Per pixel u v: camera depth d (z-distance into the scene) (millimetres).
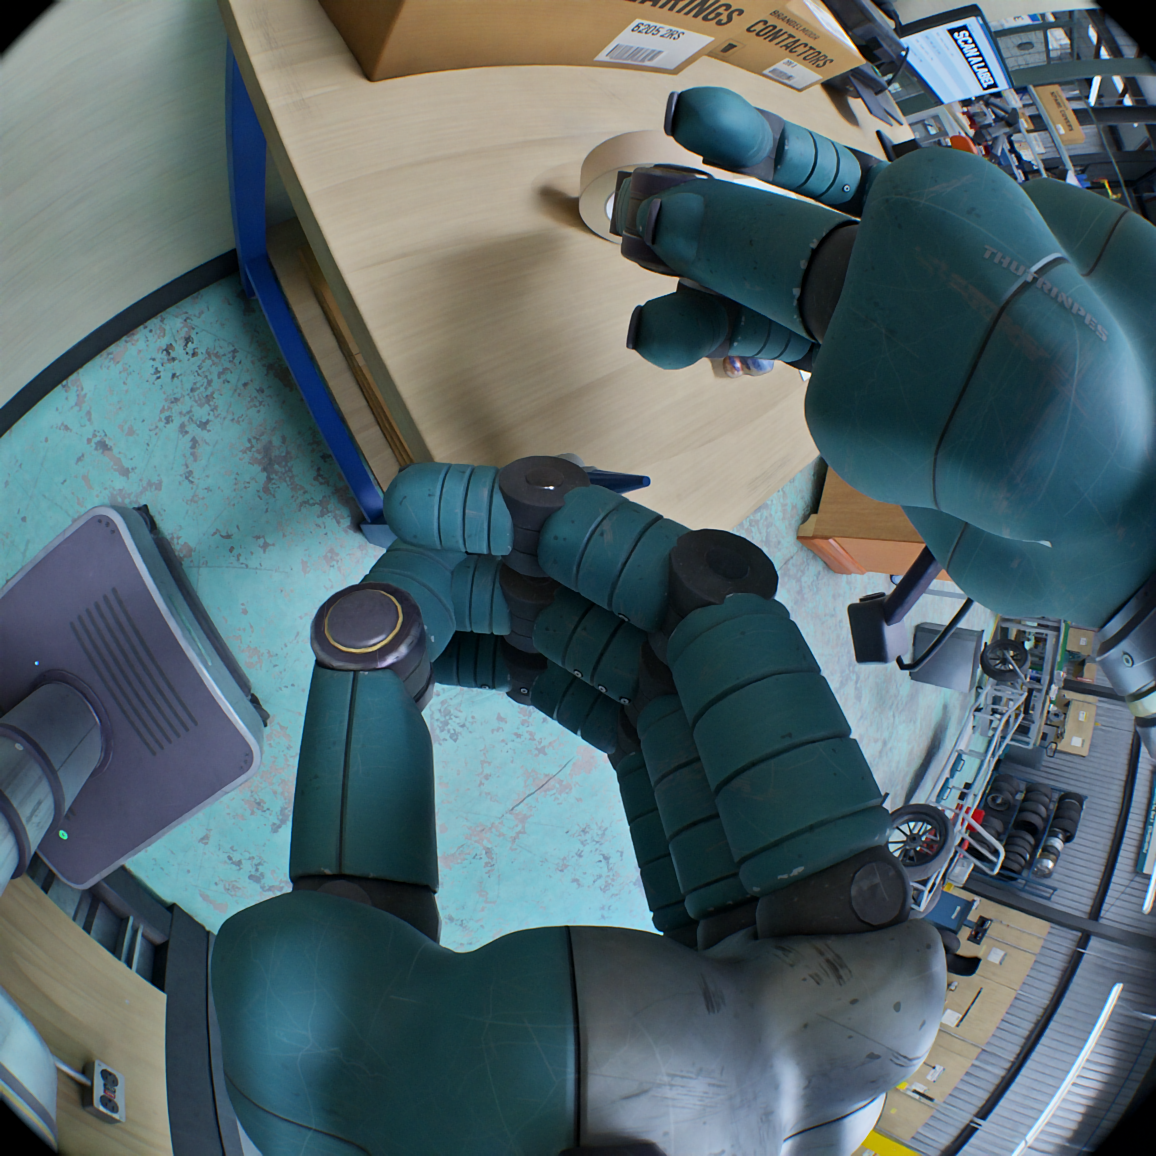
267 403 877
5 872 182
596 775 1429
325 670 122
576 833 1416
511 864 1305
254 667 919
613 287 277
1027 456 54
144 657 581
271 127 160
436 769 1164
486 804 1246
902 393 73
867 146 494
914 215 57
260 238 604
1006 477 58
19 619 436
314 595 981
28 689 443
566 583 134
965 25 216
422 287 218
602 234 263
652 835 140
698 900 99
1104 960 2215
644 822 144
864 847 67
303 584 966
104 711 534
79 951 359
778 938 63
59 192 217
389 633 130
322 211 183
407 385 223
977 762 5210
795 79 353
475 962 55
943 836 2356
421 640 137
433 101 196
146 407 728
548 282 254
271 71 138
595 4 158
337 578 1005
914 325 65
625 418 291
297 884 85
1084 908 3192
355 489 824
